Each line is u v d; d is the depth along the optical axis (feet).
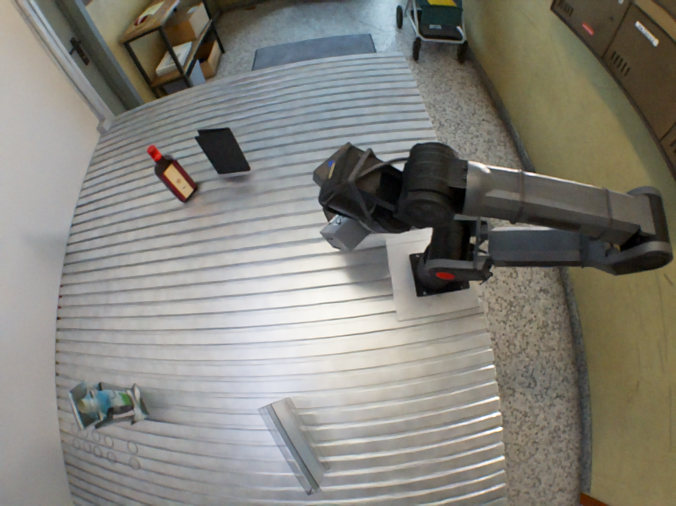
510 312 4.533
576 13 2.404
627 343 2.918
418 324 1.752
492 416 1.507
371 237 1.965
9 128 1.241
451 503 1.303
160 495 1.329
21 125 1.376
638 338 2.705
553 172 4.629
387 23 7.729
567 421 3.716
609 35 2.044
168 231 2.046
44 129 1.680
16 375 1.153
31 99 1.435
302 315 1.796
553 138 4.421
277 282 1.877
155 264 1.951
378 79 2.539
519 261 1.201
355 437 1.513
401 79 2.533
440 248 1.370
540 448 3.601
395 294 1.788
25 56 1.213
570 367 4.078
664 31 1.289
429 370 1.645
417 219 1.039
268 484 1.394
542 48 3.951
